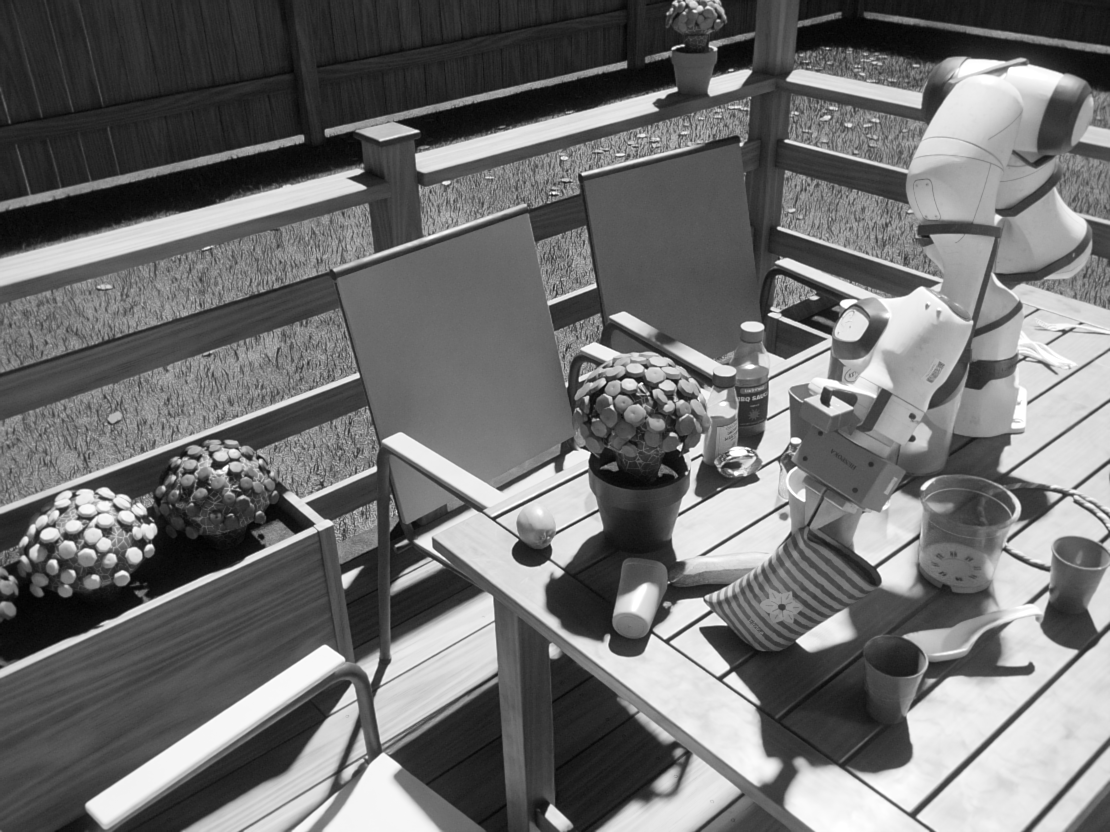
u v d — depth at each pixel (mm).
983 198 1355
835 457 1302
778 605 1362
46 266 2026
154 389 3632
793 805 1203
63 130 5227
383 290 2102
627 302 2615
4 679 1868
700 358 2307
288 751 2249
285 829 2081
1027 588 1513
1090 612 1467
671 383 1471
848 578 1327
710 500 1713
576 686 2395
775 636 1385
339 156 5877
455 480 1924
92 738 2032
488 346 2287
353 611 2625
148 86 5451
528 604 1506
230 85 5686
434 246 2170
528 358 2364
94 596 2064
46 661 1909
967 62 1472
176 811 2124
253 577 2141
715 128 6182
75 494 2084
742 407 1842
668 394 1461
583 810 2103
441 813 1579
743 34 8409
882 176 3070
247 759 2233
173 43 5455
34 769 1974
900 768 1245
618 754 2221
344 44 6069
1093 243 2678
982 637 1429
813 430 1328
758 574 1373
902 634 1437
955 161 1343
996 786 1220
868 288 4213
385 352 2120
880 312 1317
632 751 2227
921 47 7861
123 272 4474
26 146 5181
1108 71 7104
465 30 6562
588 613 1487
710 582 1519
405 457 2000
